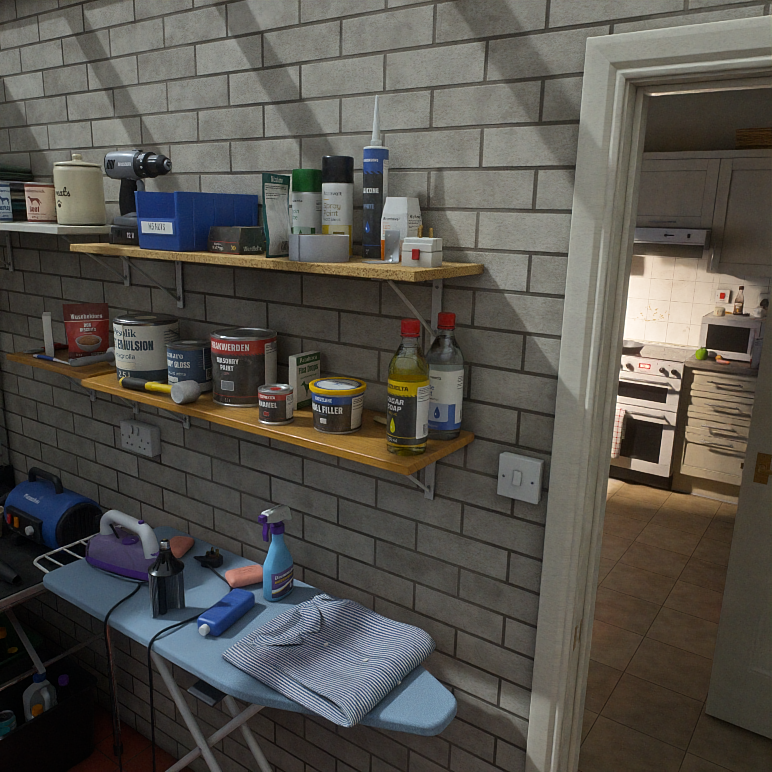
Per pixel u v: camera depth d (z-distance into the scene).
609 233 1.180
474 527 1.459
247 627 1.528
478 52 1.264
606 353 1.253
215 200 1.525
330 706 1.271
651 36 1.078
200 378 1.645
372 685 1.304
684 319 4.949
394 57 1.364
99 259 1.899
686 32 1.050
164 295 1.907
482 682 1.522
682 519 4.255
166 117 1.772
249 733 1.748
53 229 1.698
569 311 1.235
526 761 1.469
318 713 1.262
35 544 2.120
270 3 1.515
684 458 4.580
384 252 1.319
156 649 1.467
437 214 1.373
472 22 1.260
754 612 2.407
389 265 1.241
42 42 2.015
